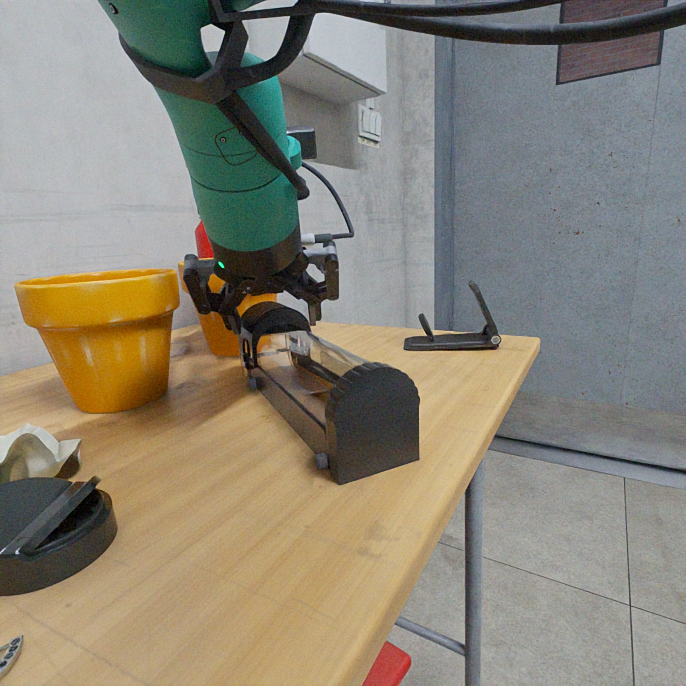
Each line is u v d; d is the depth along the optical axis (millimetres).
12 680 167
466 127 1595
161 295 412
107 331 388
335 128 1221
